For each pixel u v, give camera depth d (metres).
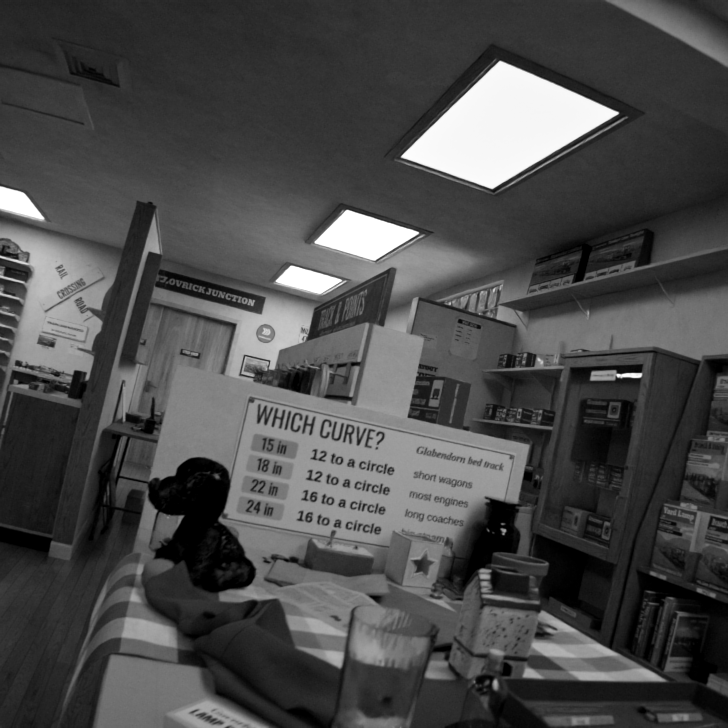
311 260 6.554
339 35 2.528
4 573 2.972
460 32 2.336
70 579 3.190
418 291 6.882
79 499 3.540
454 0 1.909
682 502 2.596
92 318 7.974
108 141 4.292
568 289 3.978
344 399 1.451
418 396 1.567
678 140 2.698
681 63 1.921
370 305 1.684
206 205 5.384
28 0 2.608
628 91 2.440
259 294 8.611
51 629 2.498
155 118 3.747
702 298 3.081
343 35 2.522
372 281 1.726
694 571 2.381
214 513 0.961
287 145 3.774
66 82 3.420
